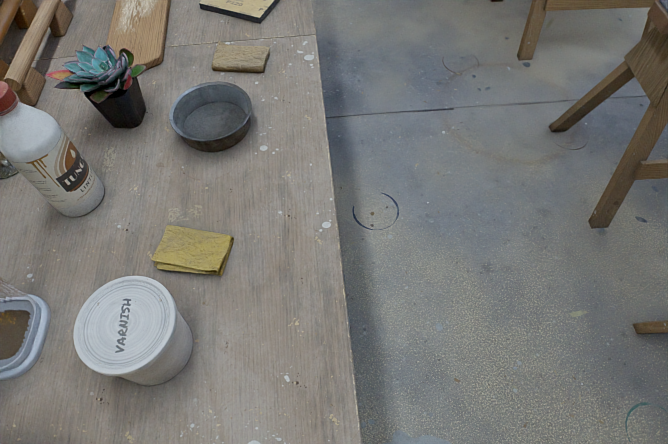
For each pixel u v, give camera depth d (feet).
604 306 4.787
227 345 1.802
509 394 4.348
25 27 2.901
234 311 1.875
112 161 2.301
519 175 5.703
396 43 7.066
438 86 6.552
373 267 5.080
